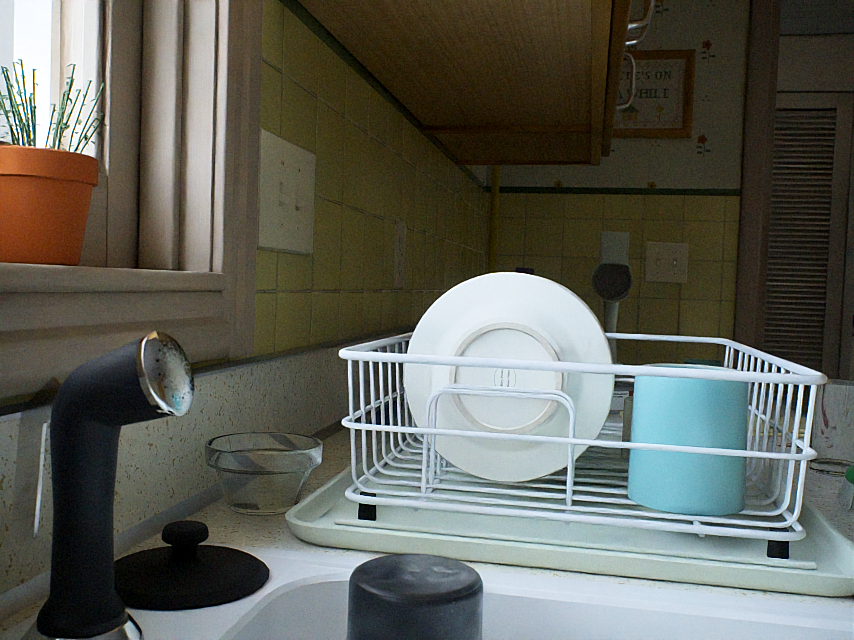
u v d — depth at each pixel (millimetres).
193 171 706
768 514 580
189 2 701
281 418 826
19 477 378
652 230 2365
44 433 376
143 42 697
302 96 903
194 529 463
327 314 1022
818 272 3887
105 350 527
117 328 545
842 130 3840
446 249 1835
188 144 706
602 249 1884
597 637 464
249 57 727
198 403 647
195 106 703
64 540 362
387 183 1288
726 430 567
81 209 508
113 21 660
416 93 1264
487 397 628
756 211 2299
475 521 615
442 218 1770
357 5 871
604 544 558
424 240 1591
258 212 782
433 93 1260
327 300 1019
